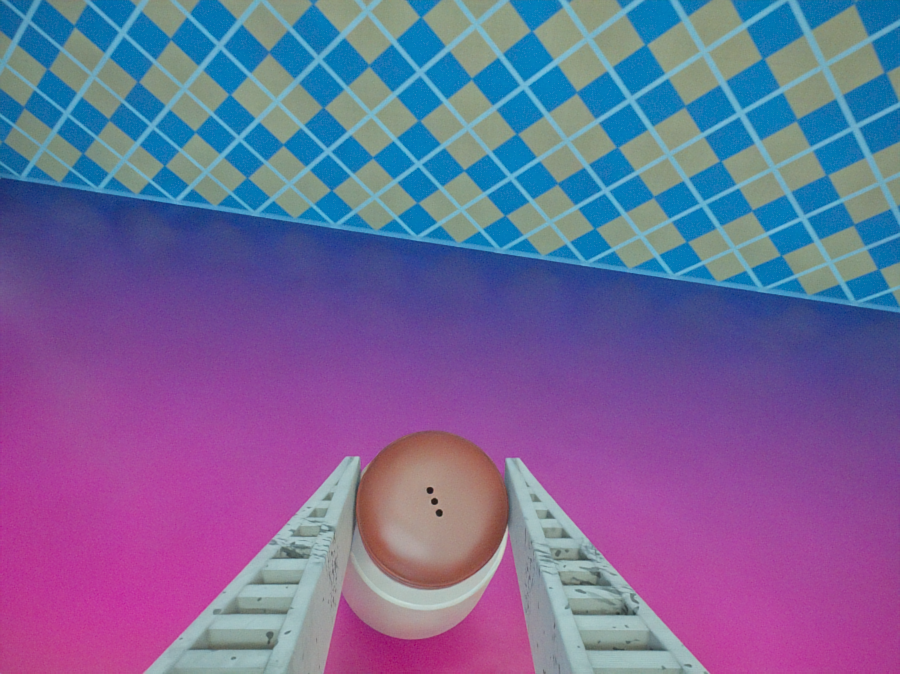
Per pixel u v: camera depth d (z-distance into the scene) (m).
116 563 0.285
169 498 0.307
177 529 0.297
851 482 0.334
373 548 0.151
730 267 0.423
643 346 0.393
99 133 0.432
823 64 0.325
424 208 0.431
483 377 0.369
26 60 0.402
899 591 0.295
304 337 0.383
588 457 0.335
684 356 0.389
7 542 0.289
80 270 0.413
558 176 0.396
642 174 0.385
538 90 0.359
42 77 0.409
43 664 0.256
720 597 0.288
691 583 0.292
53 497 0.305
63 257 0.420
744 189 0.381
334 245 0.443
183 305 0.396
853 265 0.406
